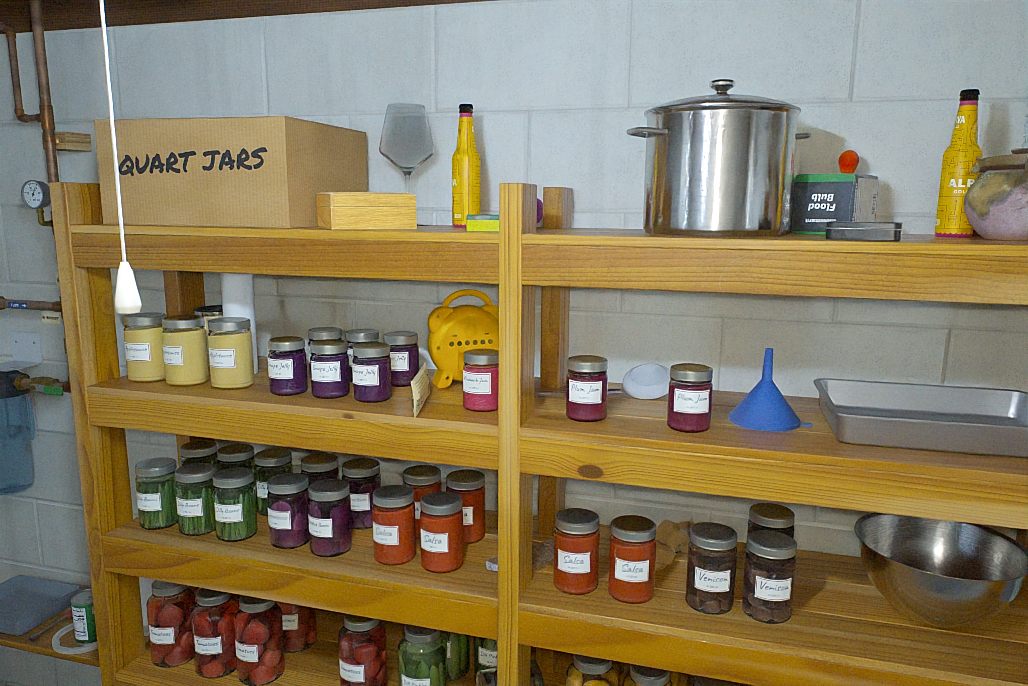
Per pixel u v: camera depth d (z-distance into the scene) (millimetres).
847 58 1326
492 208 1559
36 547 2100
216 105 1694
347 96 1603
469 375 1292
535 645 1281
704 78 1398
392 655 1644
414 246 1213
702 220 1140
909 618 1237
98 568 1530
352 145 1503
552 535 1531
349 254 1248
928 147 1316
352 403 1349
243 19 1642
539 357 1586
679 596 1299
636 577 1257
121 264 444
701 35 1386
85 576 2069
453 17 1509
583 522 1285
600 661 1337
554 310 1445
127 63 1740
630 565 1254
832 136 1355
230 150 1308
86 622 1829
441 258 1204
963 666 1109
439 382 1458
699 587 1237
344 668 1461
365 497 1536
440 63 1533
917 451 1115
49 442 2016
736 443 1144
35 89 1825
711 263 1088
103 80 1767
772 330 1444
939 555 1338
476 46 1506
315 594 1392
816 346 1426
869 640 1173
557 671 1593
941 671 1099
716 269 1088
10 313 1975
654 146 1188
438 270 1209
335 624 1762
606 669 1332
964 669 1102
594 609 1255
